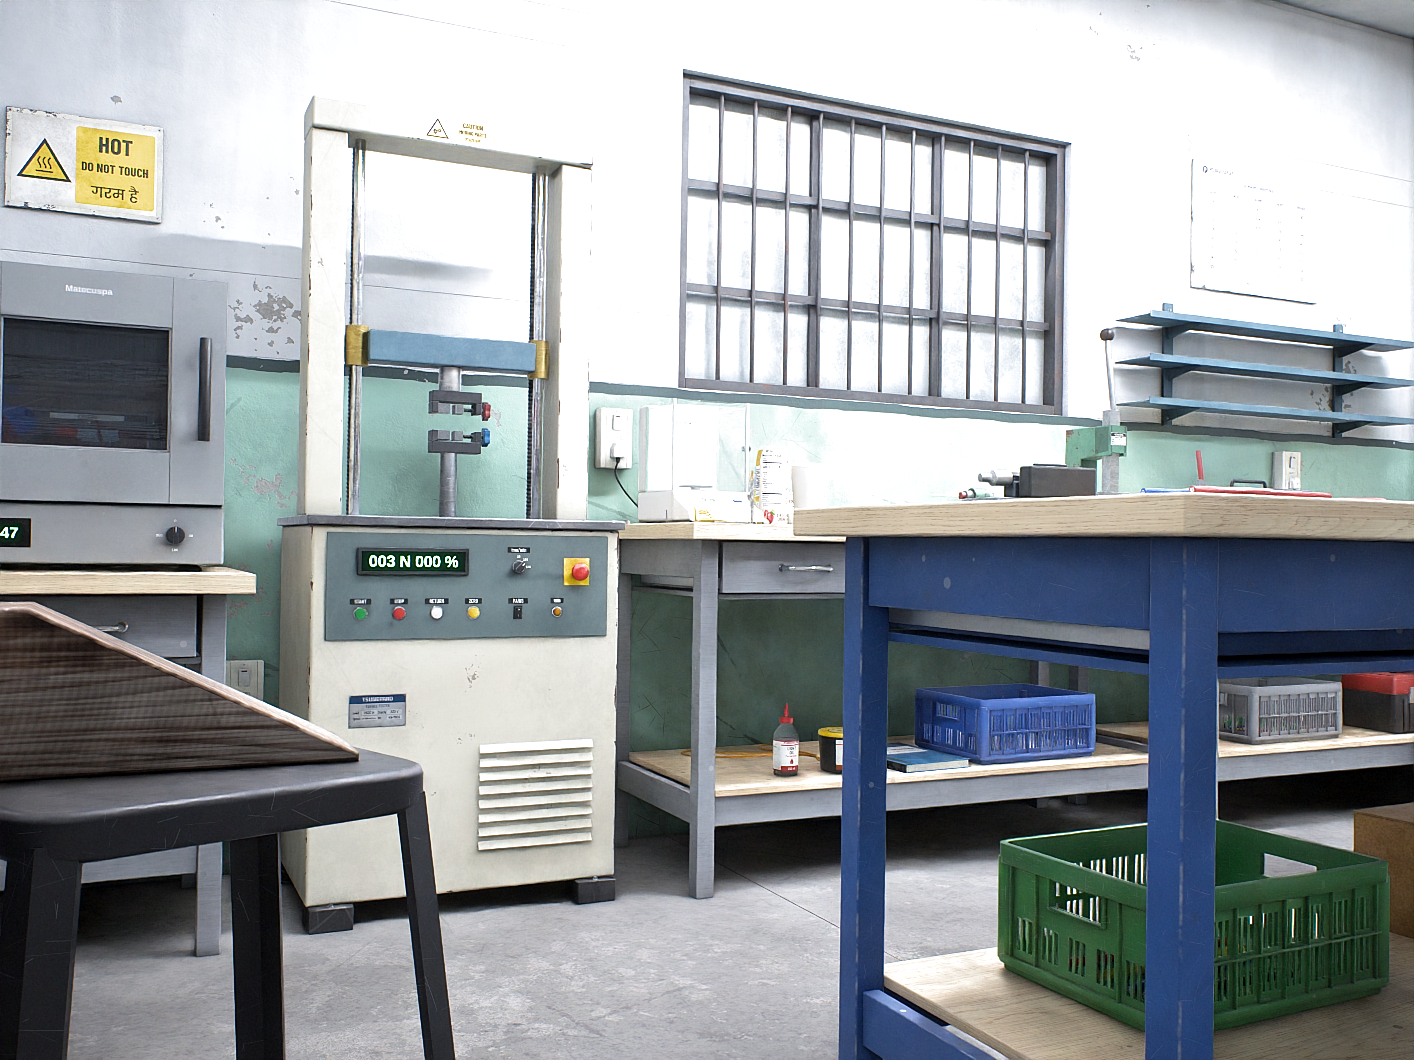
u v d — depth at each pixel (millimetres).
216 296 2524
